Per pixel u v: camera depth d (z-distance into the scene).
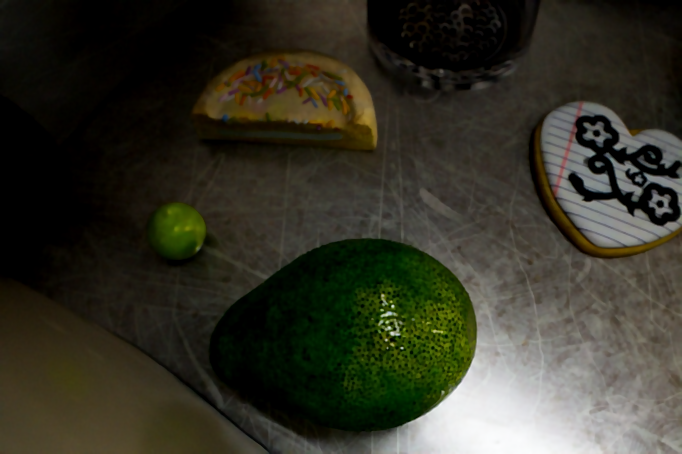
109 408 0.106
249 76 0.249
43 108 0.227
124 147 0.259
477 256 0.273
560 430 0.271
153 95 0.263
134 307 0.255
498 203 0.276
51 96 0.226
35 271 0.250
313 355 0.191
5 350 0.087
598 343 0.276
